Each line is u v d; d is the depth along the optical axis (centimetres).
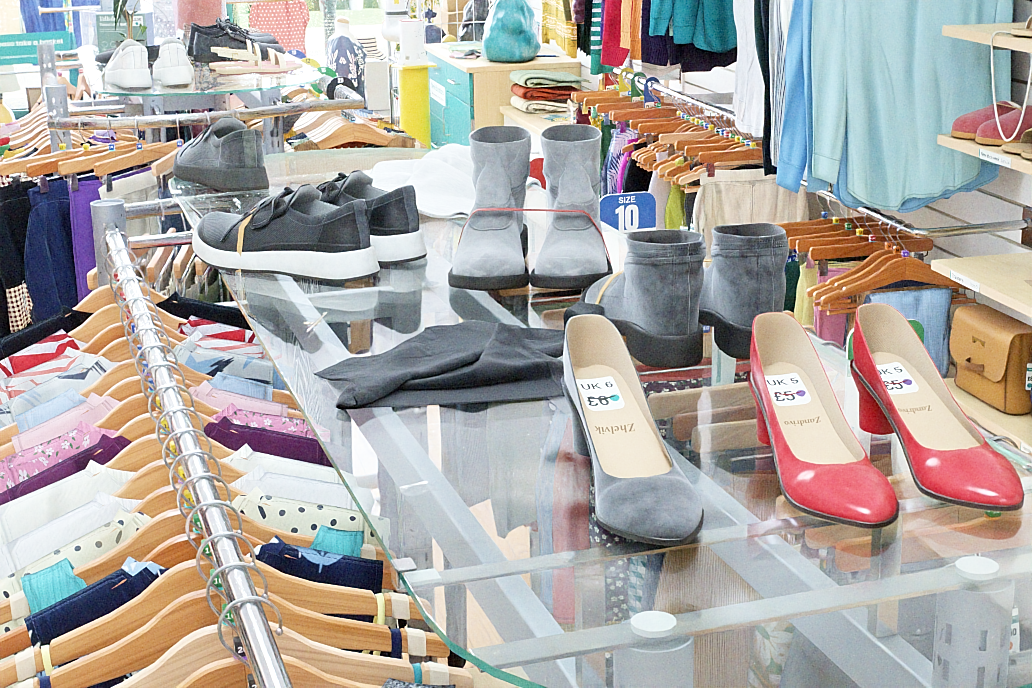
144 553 168.3
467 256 194.7
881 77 376.5
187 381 215.9
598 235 199.8
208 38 479.6
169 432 182.6
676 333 163.1
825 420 136.9
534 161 281.5
